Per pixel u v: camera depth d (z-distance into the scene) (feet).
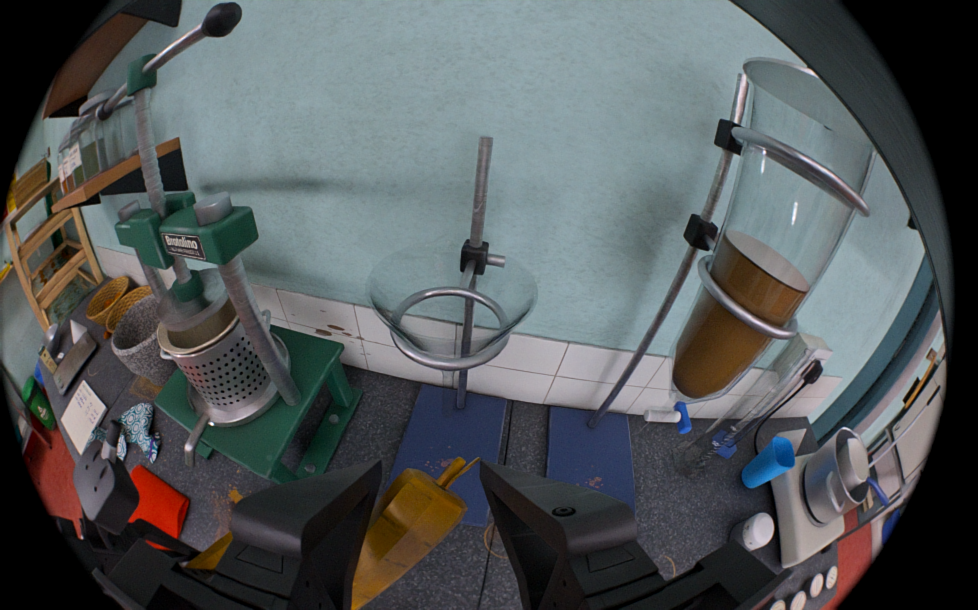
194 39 0.276
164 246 0.575
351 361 1.707
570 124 0.828
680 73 0.630
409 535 0.306
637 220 0.973
